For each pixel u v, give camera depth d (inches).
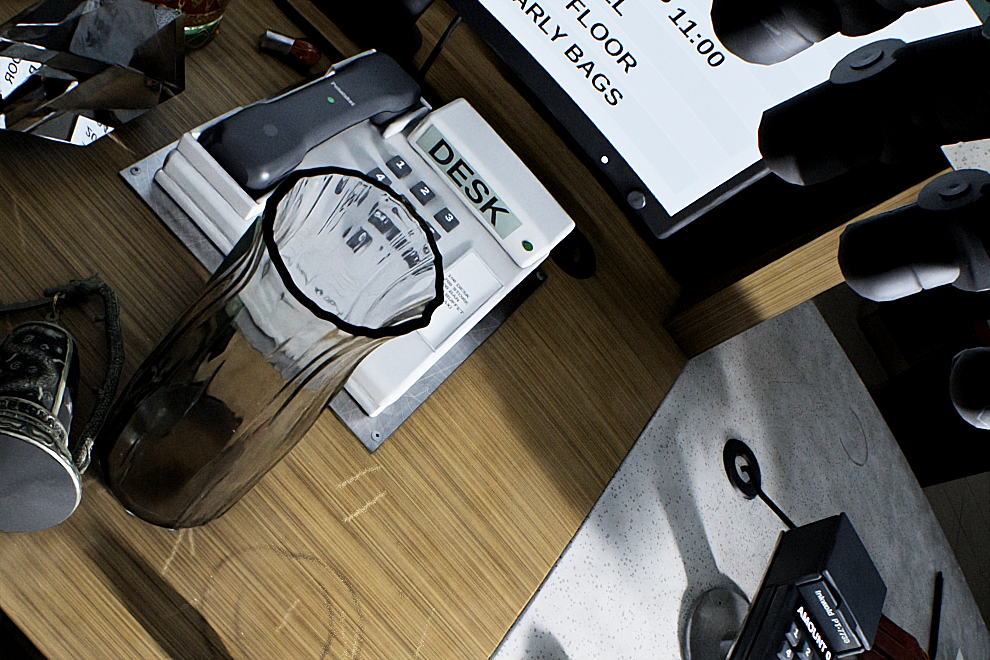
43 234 16.62
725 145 18.23
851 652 22.42
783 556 23.51
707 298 25.15
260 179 17.24
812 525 23.48
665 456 25.26
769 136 5.84
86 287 16.28
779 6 4.62
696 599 24.56
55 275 16.60
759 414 28.92
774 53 5.00
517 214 20.68
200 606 16.80
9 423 12.65
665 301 27.39
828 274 21.84
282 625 17.62
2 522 14.64
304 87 18.11
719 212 30.88
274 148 17.23
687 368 27.06
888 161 5.44
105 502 16.24
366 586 18.84
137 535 16.44
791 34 4.76
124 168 17.96
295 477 18.54
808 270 22.19
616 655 22.29
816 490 30.03
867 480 32.88
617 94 18.98
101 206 17.47
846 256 6.03
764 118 5.88
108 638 15.71
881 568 31.91
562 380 23.59
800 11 4.55
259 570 17.63
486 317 22.46
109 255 17.34
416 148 20.93
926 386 82.91
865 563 22.71
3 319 15.83
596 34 18.02
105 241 17.36
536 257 21.34
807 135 5.58
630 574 23.24
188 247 18.27
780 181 28.21
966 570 109.31
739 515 26.72
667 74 17.76
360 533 19.06
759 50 5.02
